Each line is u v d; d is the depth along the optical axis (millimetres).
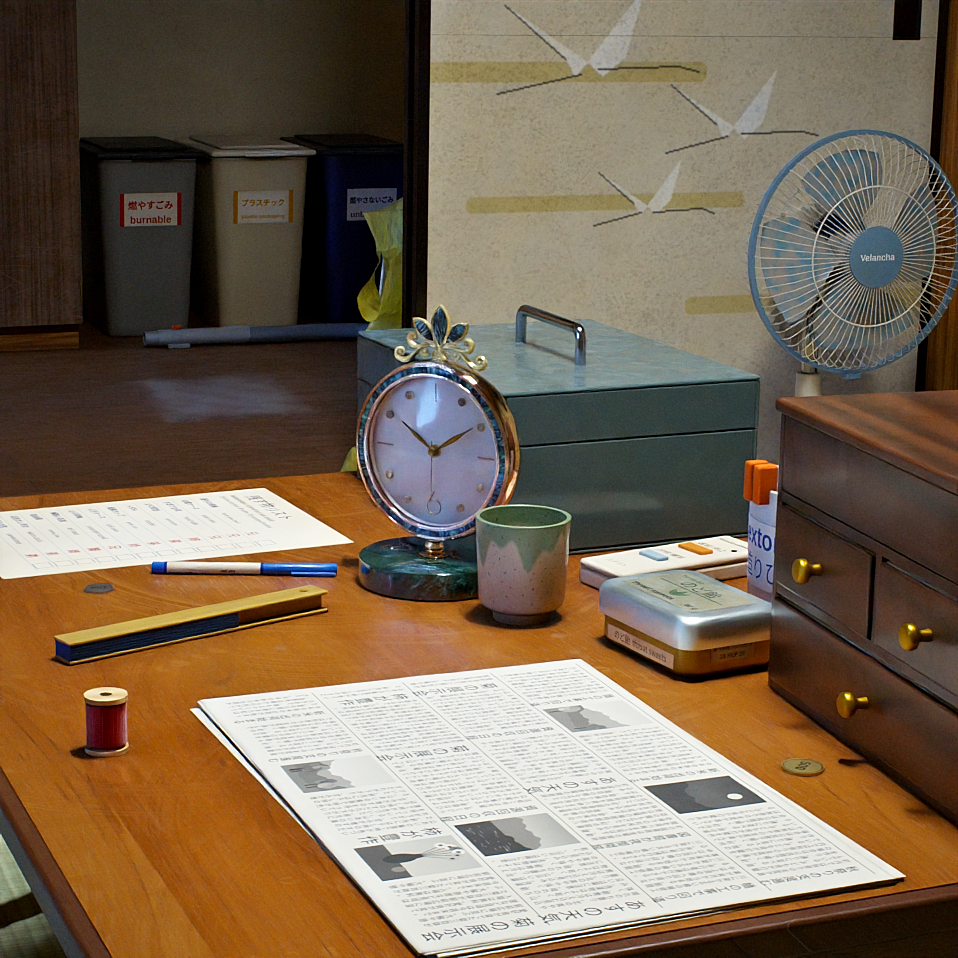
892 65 3650
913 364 3790
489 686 1546
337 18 5706
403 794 1344
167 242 5287
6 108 4930
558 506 1887
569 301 3534
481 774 1380
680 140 3542
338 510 2040
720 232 3604
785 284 3248
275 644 1643
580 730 1461
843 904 1212
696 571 1815
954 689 1311
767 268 3244
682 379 1918
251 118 5683
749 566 1718
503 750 1422
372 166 5419
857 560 1423
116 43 5519
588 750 1425
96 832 1288
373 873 1229
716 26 3522
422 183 3402
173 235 5288
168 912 1183
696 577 1669
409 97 3400
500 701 1515
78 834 1285
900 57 3652
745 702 1535
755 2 3537
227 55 5625
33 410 4463
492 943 1145
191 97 5616
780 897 1209
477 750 1421
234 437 4250
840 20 3598
